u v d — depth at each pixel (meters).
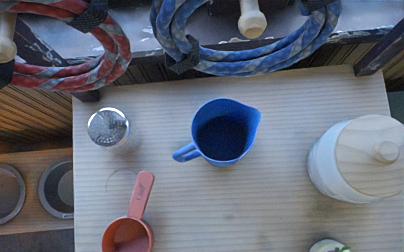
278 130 0.689
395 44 0.558
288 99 0.700
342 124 0.557
